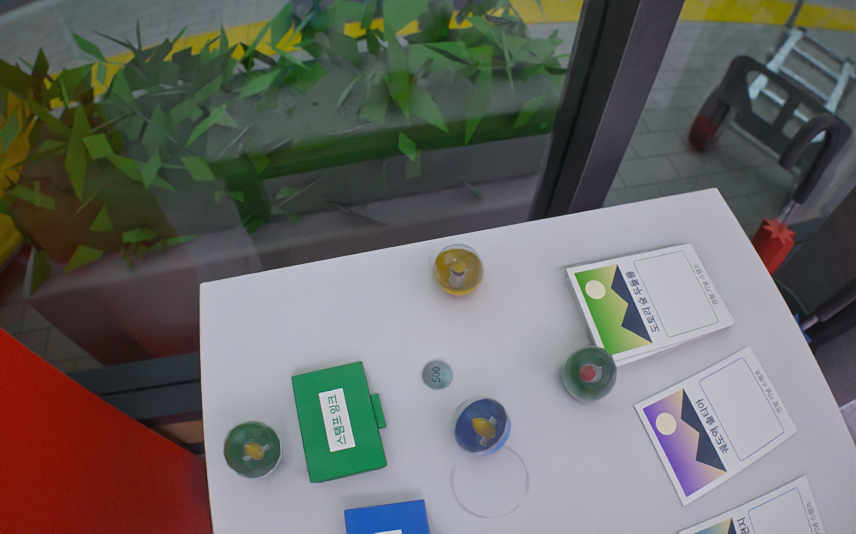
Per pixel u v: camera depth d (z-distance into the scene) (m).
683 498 0.365
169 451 0.854
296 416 0.403
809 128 0.501
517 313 0.465
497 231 0.517
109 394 0.821
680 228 0.528
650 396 0.419
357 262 0.491
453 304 0.468
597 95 0.487
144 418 0.802
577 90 0.526
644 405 0.413
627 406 0.414
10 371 0.454
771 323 0.461
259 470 0.369
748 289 0.485
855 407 1.133
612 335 0.439
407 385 0.423
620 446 0.394
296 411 0.405
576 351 0.418
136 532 0.635
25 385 0.477
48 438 0.495
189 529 0.829
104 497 0.582
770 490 0.365
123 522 0.609
